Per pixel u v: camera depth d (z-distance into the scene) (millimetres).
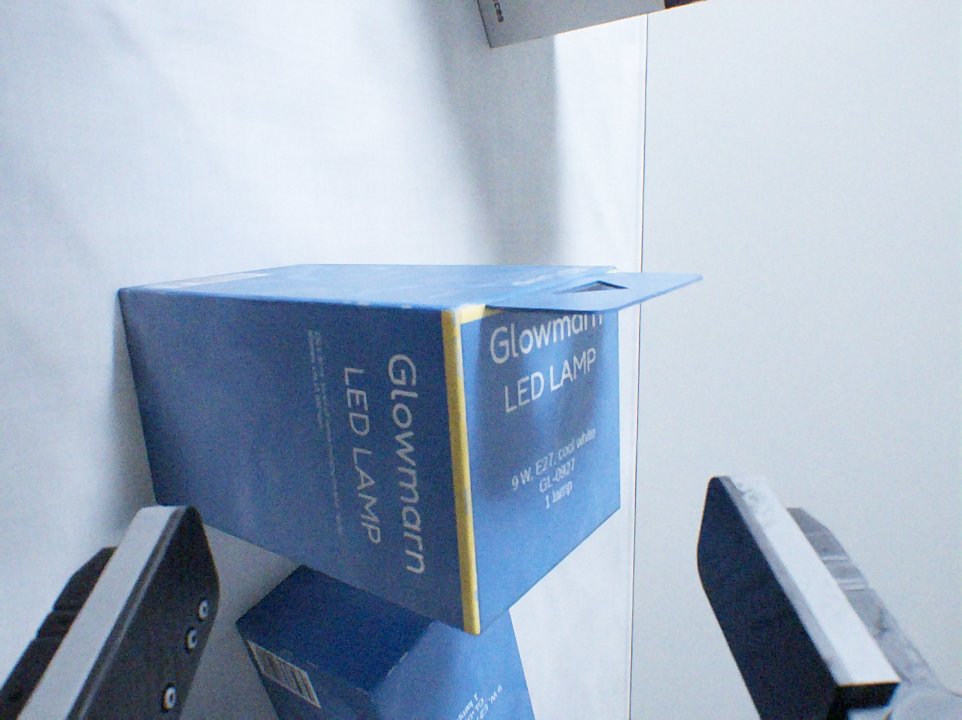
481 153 307
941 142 353
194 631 97
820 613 77
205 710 216
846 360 395
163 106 188
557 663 414
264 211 217
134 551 89
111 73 176
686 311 448
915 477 383
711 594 105
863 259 383
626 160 430
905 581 394
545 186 354
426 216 281
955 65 345
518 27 291
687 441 461
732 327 432
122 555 89
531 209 345
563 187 369
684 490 467
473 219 306
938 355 368
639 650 508
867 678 70
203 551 103
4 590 167
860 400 394
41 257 167
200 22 194
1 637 167
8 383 163
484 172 310
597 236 407
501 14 292
